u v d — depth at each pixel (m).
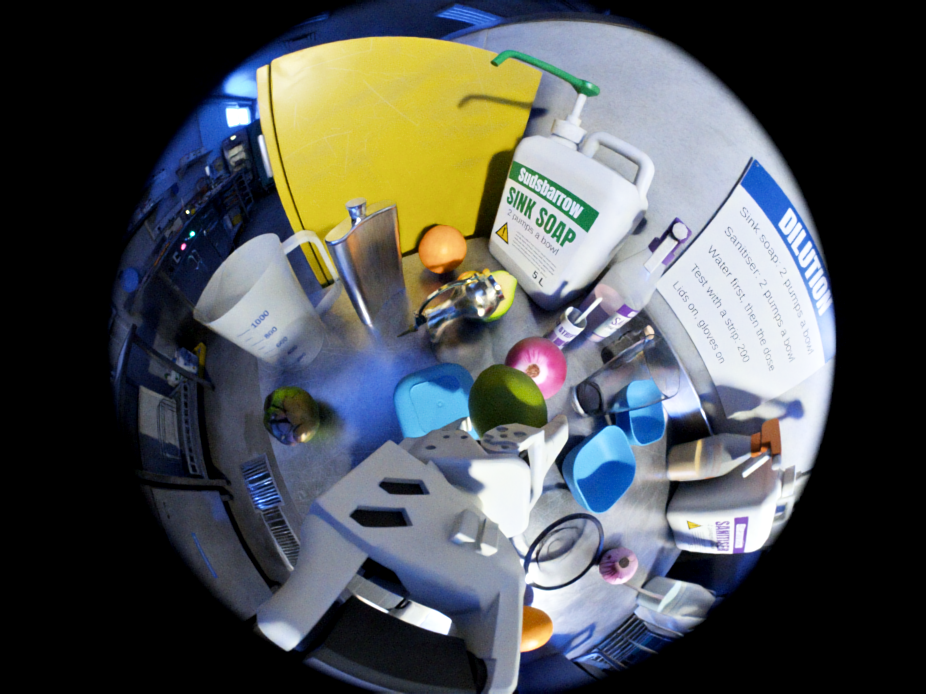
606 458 0.221
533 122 0.252
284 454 0.165
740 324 0.121
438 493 0.053
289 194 0.171
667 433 0.258
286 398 0.145
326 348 0.241
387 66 0.077
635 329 0.305
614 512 0.188
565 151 0.158
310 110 0.085
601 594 0.107
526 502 0.062
